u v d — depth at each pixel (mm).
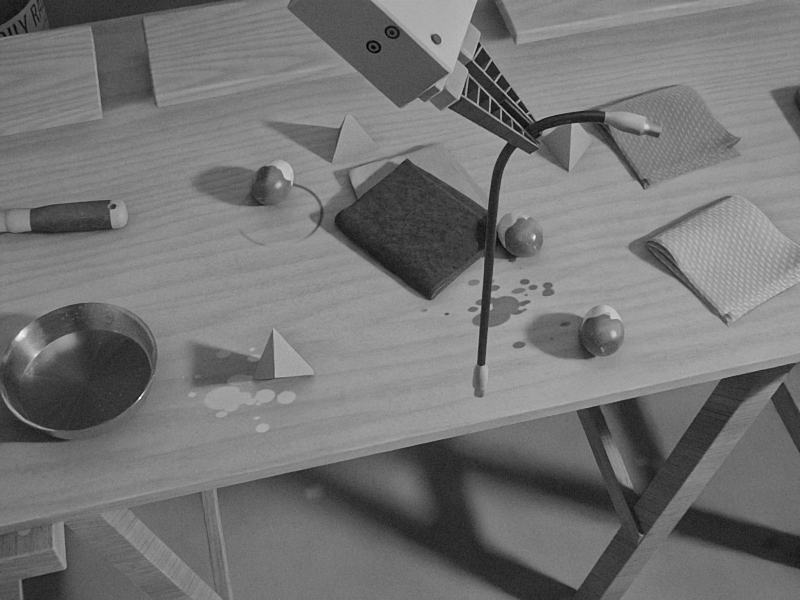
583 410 1685
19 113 1287
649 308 1186
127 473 1082
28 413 1111
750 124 1348
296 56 1336
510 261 1229
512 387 1131
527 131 672
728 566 1801
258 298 1206
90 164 1333
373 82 629
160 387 1140
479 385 877
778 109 1362
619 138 1326
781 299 1189
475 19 1477
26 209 1258
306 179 1310
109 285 1222
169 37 1362
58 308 1151
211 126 1367
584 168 1311
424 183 1275
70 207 1254
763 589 1776
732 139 1309
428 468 1920
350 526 1858
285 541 1844
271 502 1888
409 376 1142
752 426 1955
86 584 1807
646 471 1907
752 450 1926
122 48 1458
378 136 1350
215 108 1386
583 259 1228
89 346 1158
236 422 1113
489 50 1439
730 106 1367
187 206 1289
